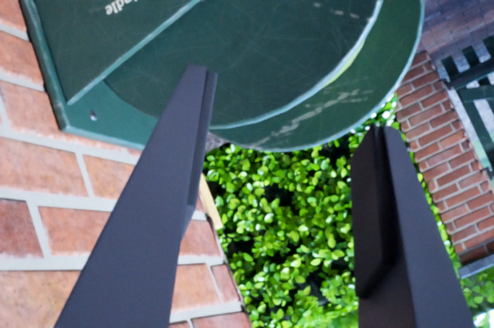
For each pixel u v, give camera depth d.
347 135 4.484
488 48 4.436
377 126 0.135
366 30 0.704
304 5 0.728
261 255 4.560
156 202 0.101
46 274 0.652
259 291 4.578
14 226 0.639
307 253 4.481
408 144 4.465
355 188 0.134
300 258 4.486
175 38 0.775
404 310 0.105
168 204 0.101
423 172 4.418
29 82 0.773
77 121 0.796
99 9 0.788
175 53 0.773
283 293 4.442
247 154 4.686
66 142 0.790
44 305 0.629
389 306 0.110
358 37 0.705
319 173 4.456
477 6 4.093
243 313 0.998
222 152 4.664
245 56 0.745
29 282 0.625
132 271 0.090
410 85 4.495
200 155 0.115
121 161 0.885
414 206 0.120
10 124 0.706
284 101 0.725
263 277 4.496
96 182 0.808
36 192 0.699
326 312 4.468
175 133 0.113
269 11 0.741
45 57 0.795
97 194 0.799
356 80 0.899
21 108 0.733
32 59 0.792
